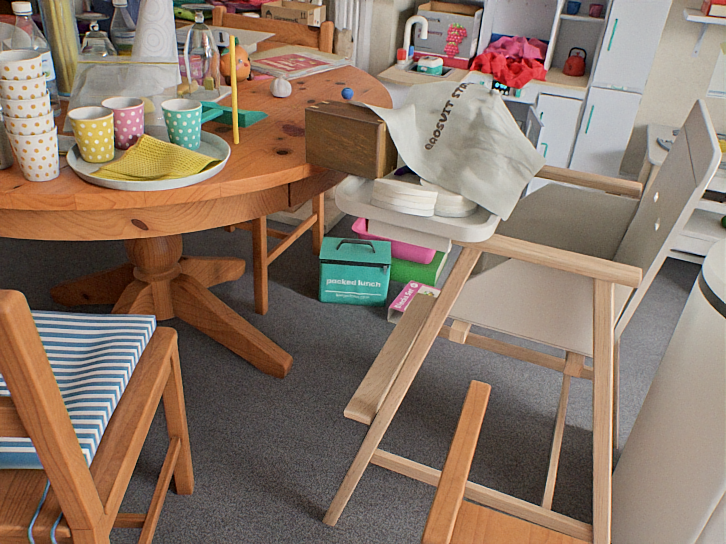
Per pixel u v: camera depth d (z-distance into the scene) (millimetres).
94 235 1037
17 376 607
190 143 1094
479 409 858
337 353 1833
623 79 2229
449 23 2356
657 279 2336
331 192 2621
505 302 1023
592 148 2386
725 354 985
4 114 922
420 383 1743
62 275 2093
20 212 1004
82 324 1104
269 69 1603
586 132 2337
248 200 1121
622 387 1785
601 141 2361
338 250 2016
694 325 1052
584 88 2292
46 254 2202
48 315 1120
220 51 1590
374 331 1938
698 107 1014
